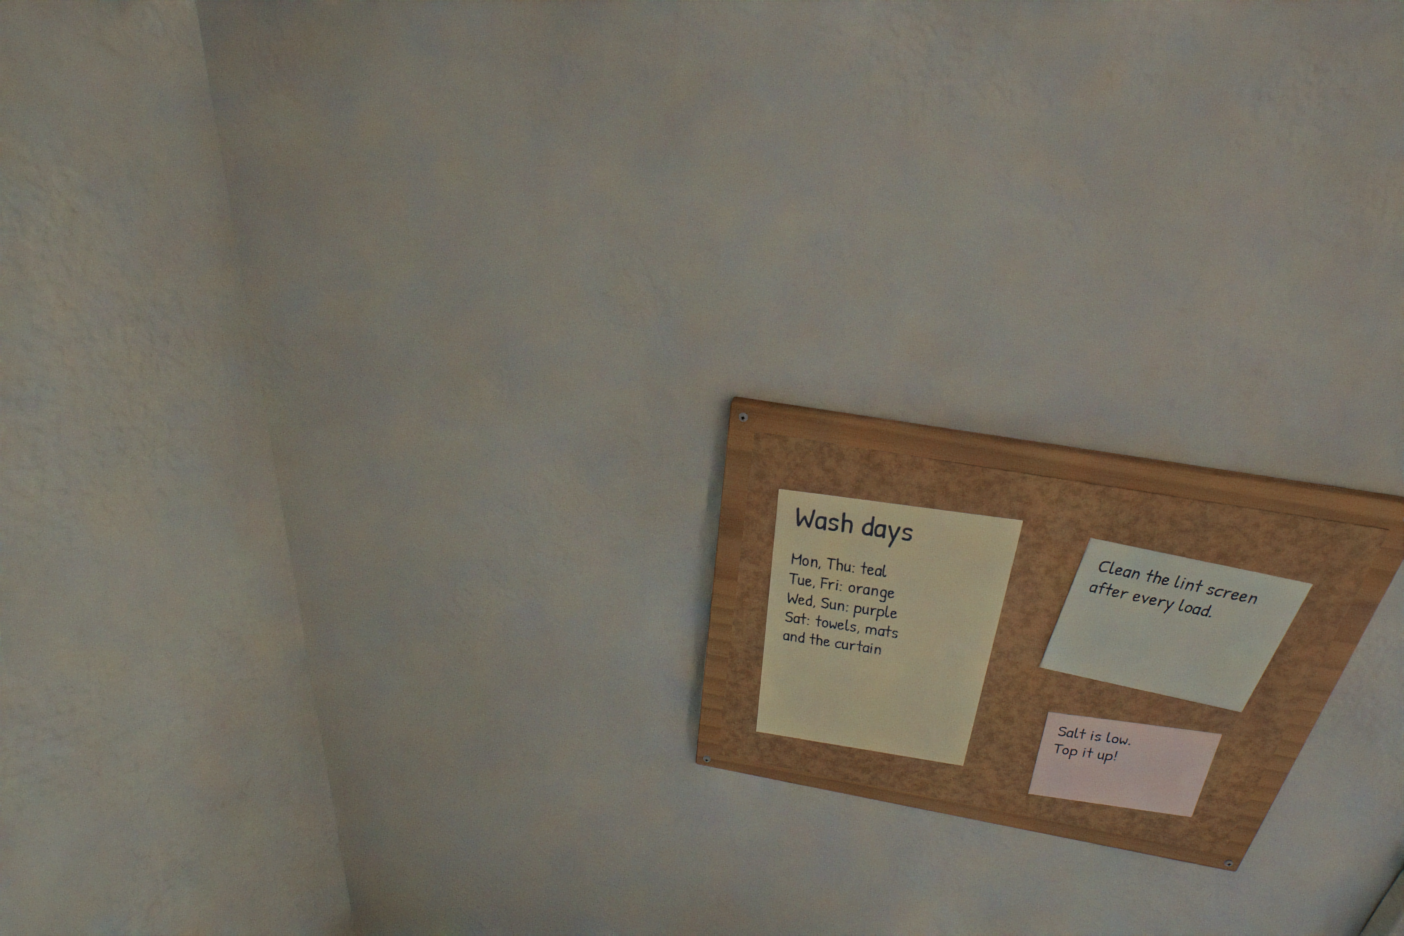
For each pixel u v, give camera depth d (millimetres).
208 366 427
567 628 507
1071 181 355
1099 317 377
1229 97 333
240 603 480
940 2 335
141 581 405
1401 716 438
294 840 573
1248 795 460
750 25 350
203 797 473
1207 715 442
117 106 353
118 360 372
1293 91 328
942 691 463
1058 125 347
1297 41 321
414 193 406
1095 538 409
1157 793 469
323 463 485
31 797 362
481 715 551
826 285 392
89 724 387
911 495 416
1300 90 328
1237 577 405
